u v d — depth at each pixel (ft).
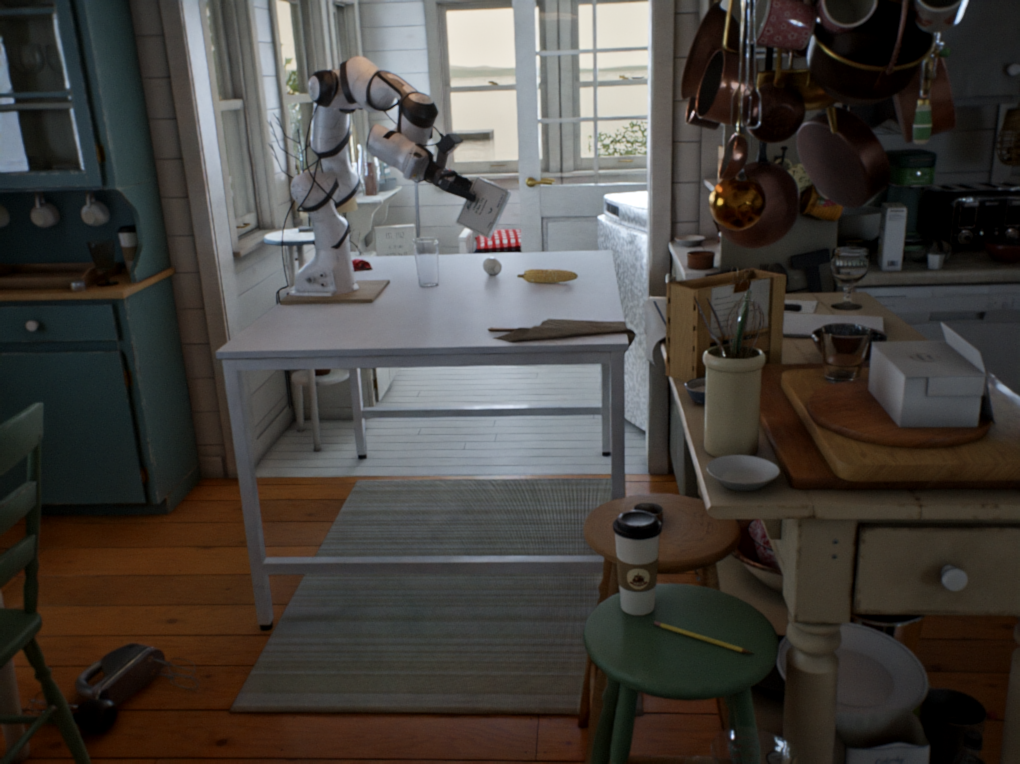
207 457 12.719
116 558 10.727
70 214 11.810
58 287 10.862
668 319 6.466
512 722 7.741
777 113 5.637
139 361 11.067
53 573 10.461
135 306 10.994
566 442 13.527
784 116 5.647
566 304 9.482
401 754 7.433
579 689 8.084
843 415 5.076
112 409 11.103
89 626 9.400
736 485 4.691
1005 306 9.374
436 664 8.505
